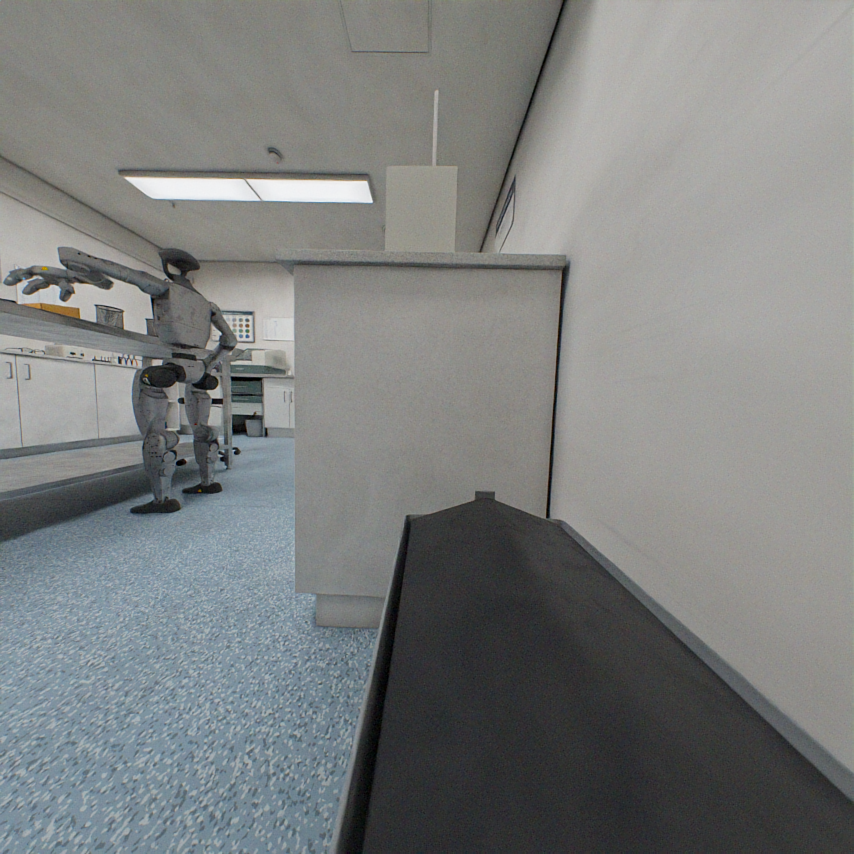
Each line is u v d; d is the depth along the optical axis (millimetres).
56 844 286
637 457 321
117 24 1354
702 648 171
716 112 243
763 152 207
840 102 168
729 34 234
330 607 568
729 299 227
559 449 512
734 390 221
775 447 194
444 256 495
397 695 136
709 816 81
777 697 189
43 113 1798
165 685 446
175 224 2926
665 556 280
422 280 513
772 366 197
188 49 1444
